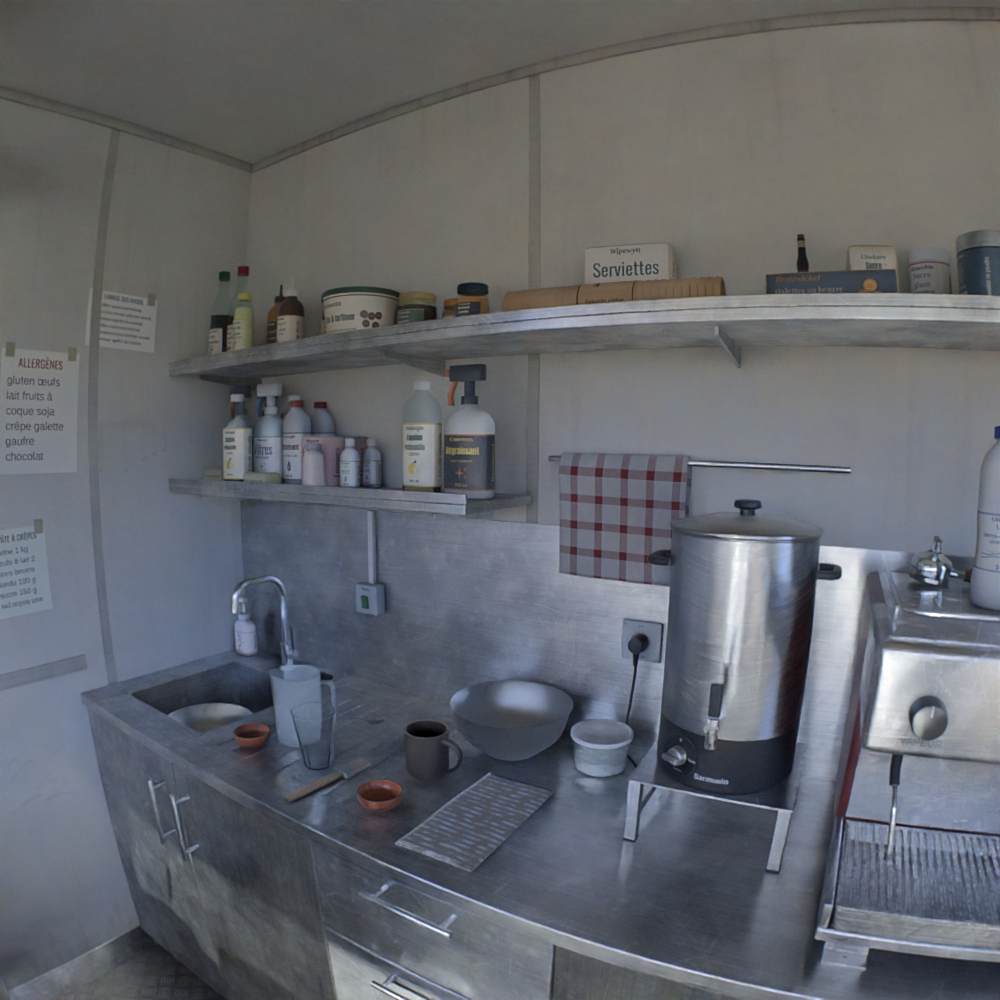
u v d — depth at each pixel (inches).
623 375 48.99
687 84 43.44
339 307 53.18
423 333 45.67
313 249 64.54
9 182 44.15
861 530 41.02
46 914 49.06
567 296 42.01
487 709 53.97
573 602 52.53
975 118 32.96
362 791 41.84
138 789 51.86
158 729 49.84
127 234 56.41
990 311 27.37
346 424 63.80
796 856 33.89
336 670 67.38
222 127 58.16
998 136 32.35
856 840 28.98
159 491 63.50
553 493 52.94
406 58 48.25
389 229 59.18
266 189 68.01
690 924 28.89
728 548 33.08
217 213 65.87
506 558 55.37
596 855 35.82
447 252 56.05
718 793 34.35
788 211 41.17
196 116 54.83
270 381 69.29
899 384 38.76
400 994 34.53
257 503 71.56
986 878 24.91
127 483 59.99
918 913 22.29
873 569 40.49
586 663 52.39
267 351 54.42
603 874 33.86
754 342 41.90
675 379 46.96
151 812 51.14
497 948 31.73
